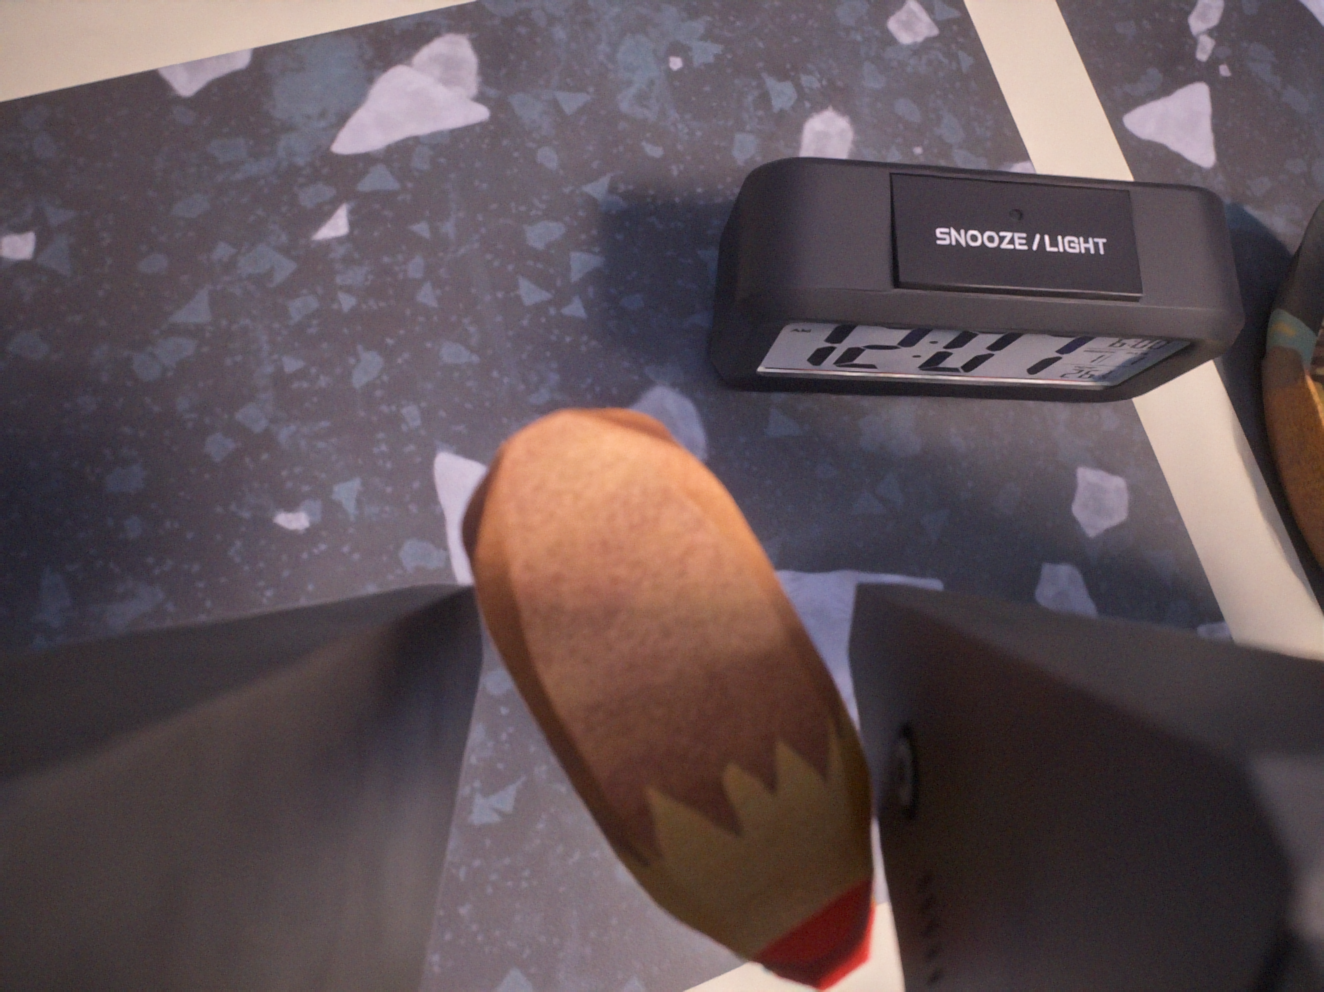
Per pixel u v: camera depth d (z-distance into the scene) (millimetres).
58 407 306
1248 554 359
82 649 71
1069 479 355
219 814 54
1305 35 412
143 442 308
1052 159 380
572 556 103
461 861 298
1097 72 392
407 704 93
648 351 340
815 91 371
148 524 303
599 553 104
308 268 327
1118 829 54
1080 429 359
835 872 114
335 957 74
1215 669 65
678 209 352
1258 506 364
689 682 105
